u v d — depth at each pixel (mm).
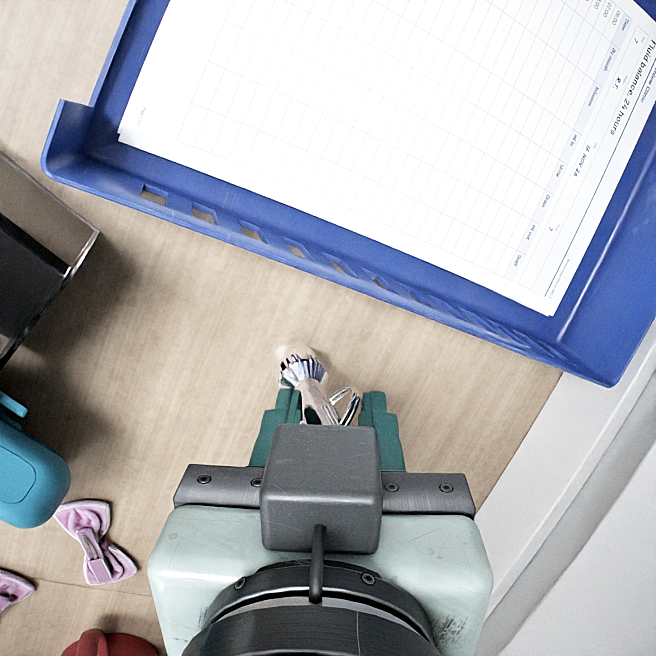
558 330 359
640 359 323
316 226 278
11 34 204
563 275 335
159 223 258
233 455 323
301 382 274
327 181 266
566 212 317
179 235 263
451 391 355
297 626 99
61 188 237
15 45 207
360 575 118
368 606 111
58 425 281
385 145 267
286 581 115
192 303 279
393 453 194
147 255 262
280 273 287
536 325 350
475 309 327
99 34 216
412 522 143
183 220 199
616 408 329
